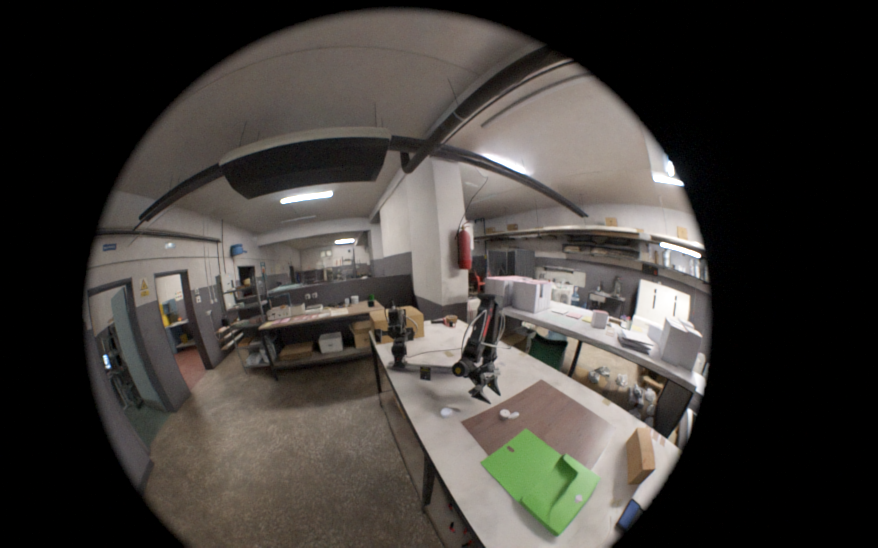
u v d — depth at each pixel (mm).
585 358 2039
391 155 2225
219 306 3041
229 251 3451
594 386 1182
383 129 1072
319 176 1375
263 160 891
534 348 1708
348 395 2098
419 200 2404
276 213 3882
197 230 2045
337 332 2907
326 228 5873
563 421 470
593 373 1292
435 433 581
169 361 1338
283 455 1190
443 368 977
